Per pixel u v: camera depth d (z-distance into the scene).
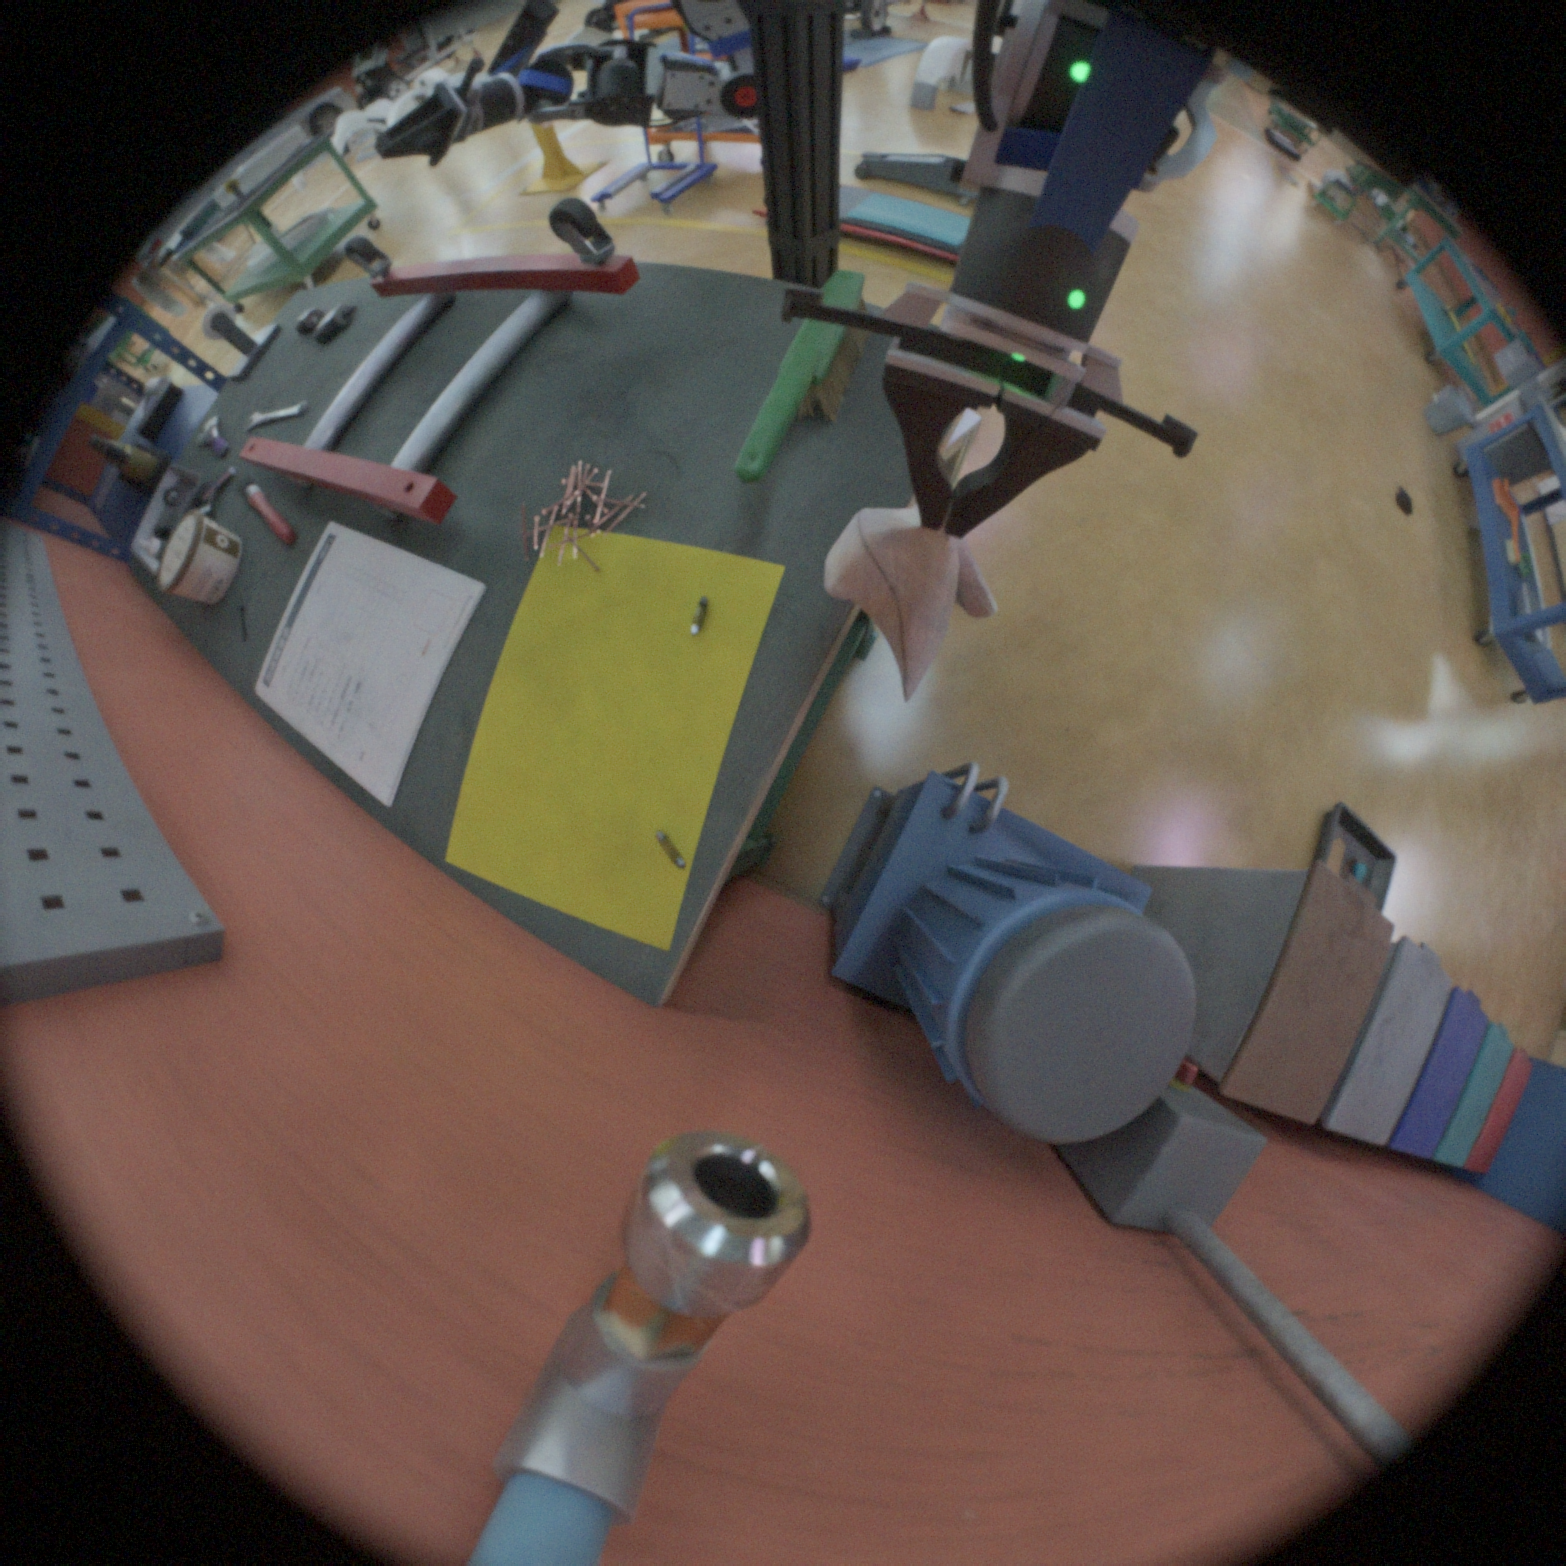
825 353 0.299
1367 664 1.153
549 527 0.352
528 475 0.360
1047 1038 0.257
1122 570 1.166
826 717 1.156
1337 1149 0.664
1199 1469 0.064
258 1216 0.063
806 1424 0.090
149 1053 0.070
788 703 0.351
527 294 0.372
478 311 0.372
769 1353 0.116
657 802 0.348
